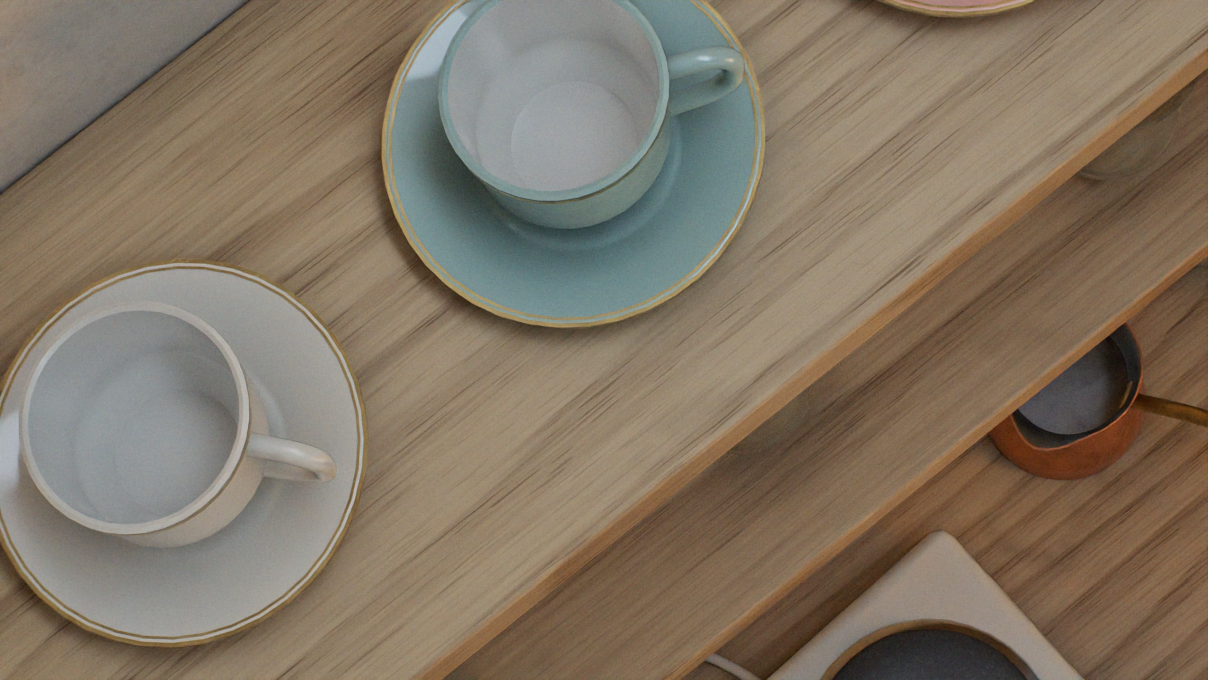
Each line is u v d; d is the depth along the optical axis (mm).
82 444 803
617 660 1079
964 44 824
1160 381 1507
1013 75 820
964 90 821
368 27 844
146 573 806
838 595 1498
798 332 809
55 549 806
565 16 798
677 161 820
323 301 826
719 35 818
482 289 808
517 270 813
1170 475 1495
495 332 818
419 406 815
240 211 835
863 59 826
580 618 1084
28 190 843
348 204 832
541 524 804
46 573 802
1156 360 1510
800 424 1093
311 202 833
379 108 838
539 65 819
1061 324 1092
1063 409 1505
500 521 805
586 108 821
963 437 1086
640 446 806
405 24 843
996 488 1503
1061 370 1102
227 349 764
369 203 831
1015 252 1101
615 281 808
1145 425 1502
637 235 816
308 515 802
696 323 813
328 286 827
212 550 808
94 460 805
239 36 848
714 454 816
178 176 840
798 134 823
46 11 779
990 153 816
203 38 849
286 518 805
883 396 1093
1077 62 819
